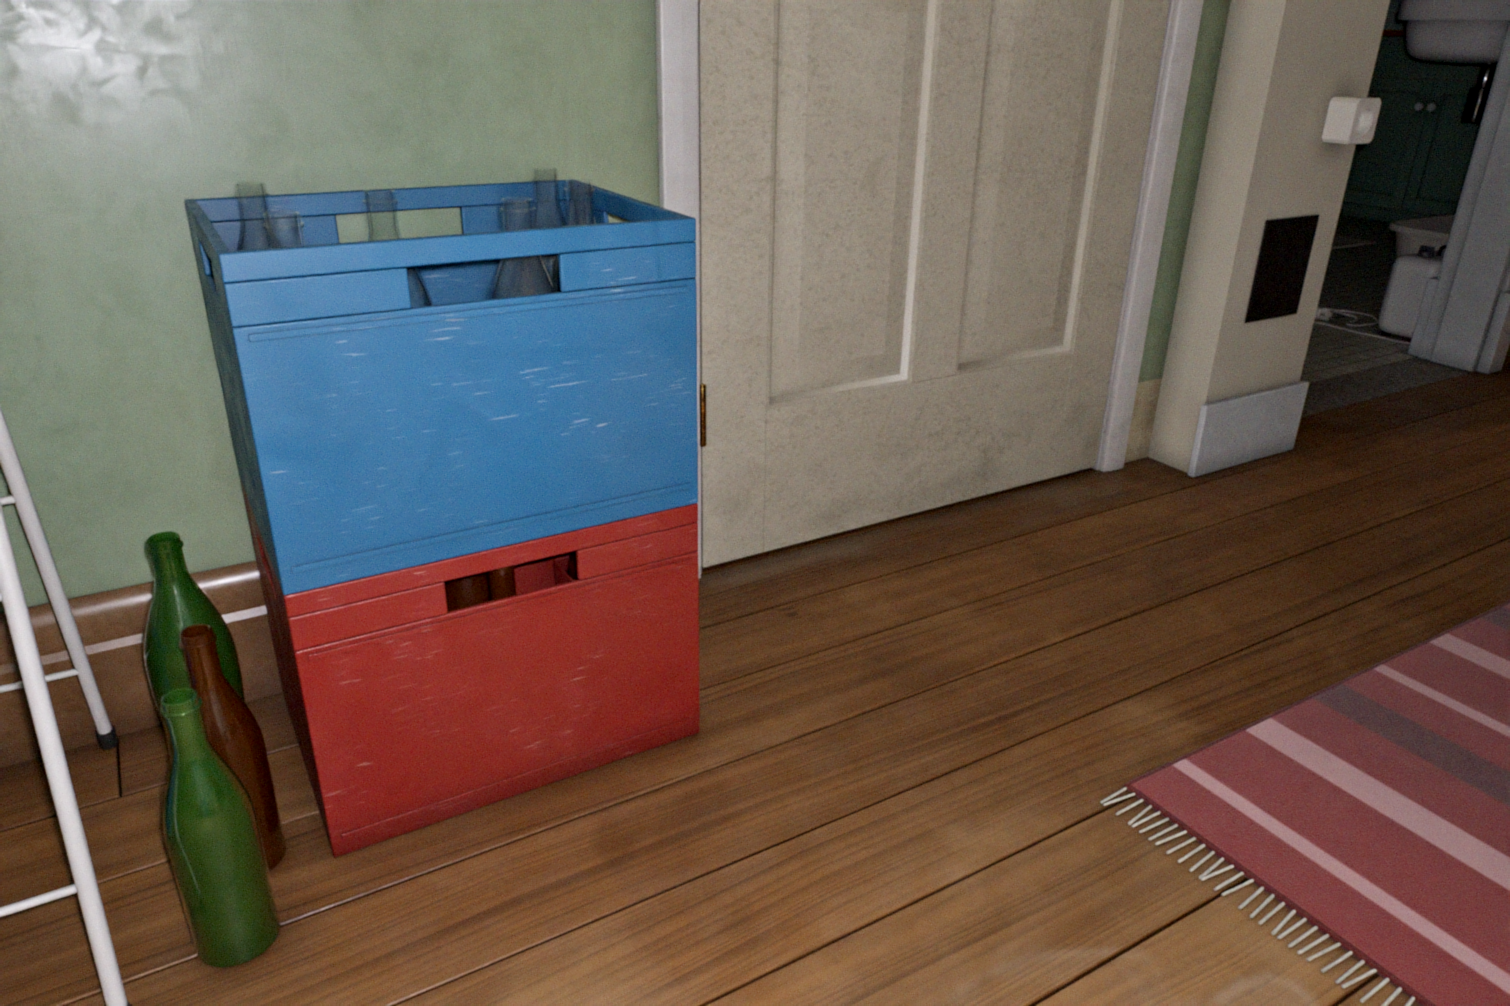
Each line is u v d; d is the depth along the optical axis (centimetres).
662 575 109.0
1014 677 131.5
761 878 99.4
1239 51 169.8
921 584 153.3
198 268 102.2
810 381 154.1
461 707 102.0
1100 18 157.7
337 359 84.2
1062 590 152.4
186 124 101.7
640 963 90.1
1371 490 188.8
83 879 80.2
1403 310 281.8
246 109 103.9
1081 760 116.6
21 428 103.6
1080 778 113.7
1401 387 246.3
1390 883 99.5
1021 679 131.1
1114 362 186.5
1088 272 175.0
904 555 161.7
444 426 90.9
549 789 110.4
